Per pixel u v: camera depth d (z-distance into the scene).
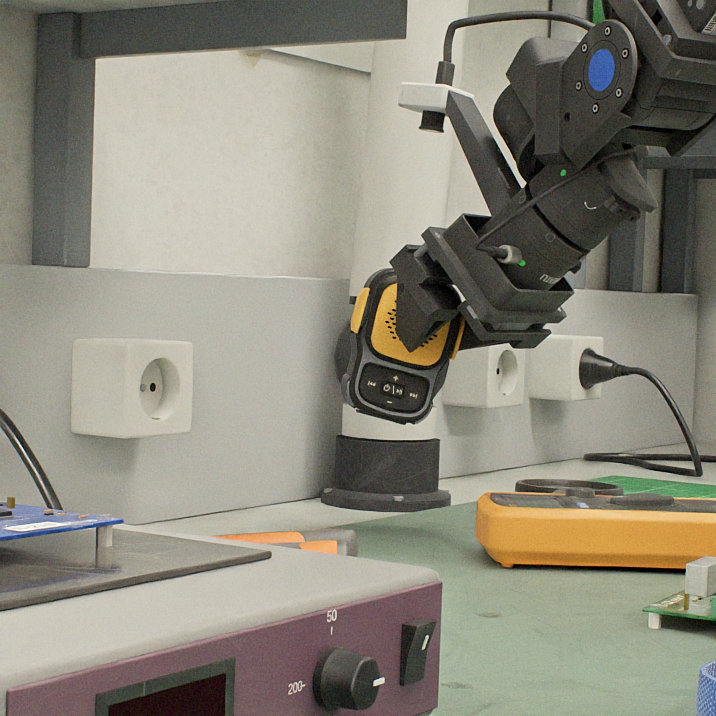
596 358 1.541
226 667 0.483
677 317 1.847
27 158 1.042
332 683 0.517
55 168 1.030
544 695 0.663
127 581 0.531
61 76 1.026
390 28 0.902
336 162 1.330
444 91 1.049
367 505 1.210
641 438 1.781
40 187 1.038
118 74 1.109
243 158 1.228
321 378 1.268
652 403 1.801
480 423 1.482
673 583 0.935
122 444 1.081
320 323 1.263
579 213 0.979
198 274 1.137
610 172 0.964
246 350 1.187
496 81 1.542
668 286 1.871
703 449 1.809
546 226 0.988
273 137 1.257
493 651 0.741
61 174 1.028
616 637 0.781
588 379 1.543
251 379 1.194
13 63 1.028
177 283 1.119
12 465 0.999
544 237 0.990
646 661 0.732
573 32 1.604
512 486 1.398
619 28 0.910
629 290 1.747
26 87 1.038
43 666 0.424
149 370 1.054
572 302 1.624
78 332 1.041
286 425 1.233
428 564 0.971
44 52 1.034
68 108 1.024
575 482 1.329
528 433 1.560
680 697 0.668
